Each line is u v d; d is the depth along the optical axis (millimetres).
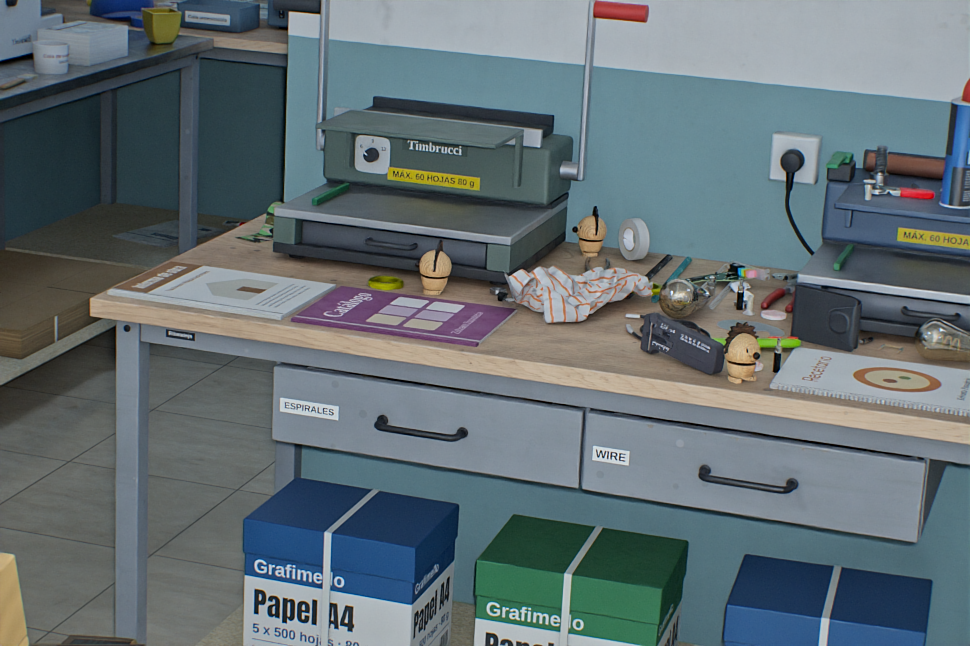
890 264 3406
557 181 3676
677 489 3097
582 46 3742
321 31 3763
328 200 3642
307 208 3575
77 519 4830
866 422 2960
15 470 5116
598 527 3685
